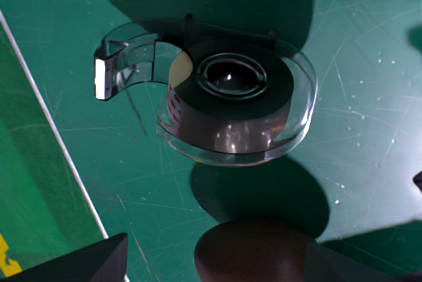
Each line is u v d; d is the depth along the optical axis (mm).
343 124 429
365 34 391
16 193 1744
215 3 396
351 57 401
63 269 180
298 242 453
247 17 398
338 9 385
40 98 459
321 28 393
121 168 483
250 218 473
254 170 463
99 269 183
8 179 1720
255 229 457
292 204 475
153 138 462
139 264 539
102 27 419
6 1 420
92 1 410
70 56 436
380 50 395
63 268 181
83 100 454
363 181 452
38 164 1671
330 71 408
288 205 476
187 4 400
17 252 1878
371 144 434
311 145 442
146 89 440
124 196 499
